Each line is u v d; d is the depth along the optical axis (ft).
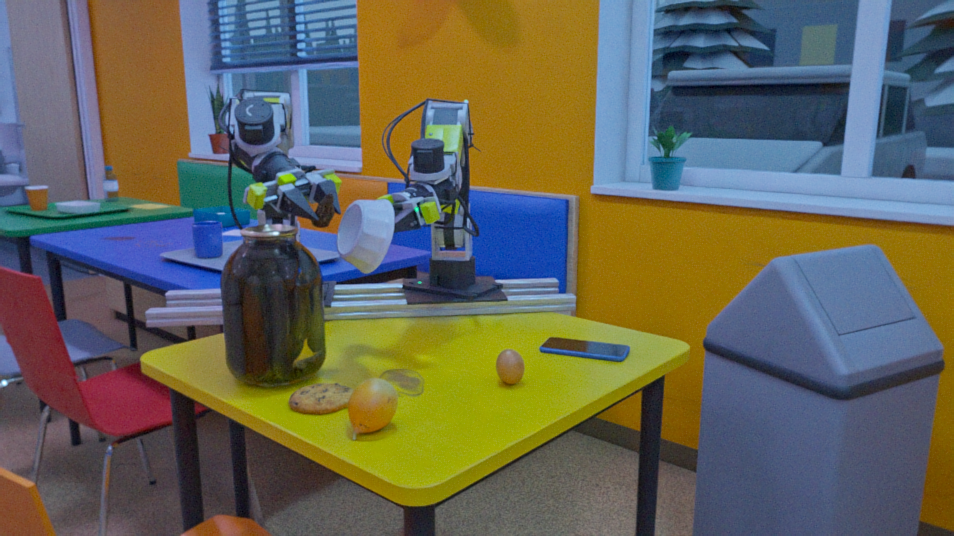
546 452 8.243
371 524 6.813
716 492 5.717
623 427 8.310
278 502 7.190
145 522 6.839
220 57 13.508
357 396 3.086
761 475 5.308
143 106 14.743
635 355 4.123
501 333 4.521
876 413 4.887
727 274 7.225
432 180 4.066
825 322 4.818
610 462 8.013
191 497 4.256
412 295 4.952
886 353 4.889
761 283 5.133
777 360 5.081
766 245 6.926
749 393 5.328
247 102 3.604
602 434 8.519
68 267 17.710
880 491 5.095
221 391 3.590
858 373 4.699
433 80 9.407
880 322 5.033
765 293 5.112
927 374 5.070
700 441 5.817
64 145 16.646
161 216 9.552
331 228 10.905
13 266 17.810
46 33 16.285
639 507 4.501
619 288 8.068
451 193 4.160
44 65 16.622
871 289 5.186
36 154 17.729
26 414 9.237
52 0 15.831
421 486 2.696
